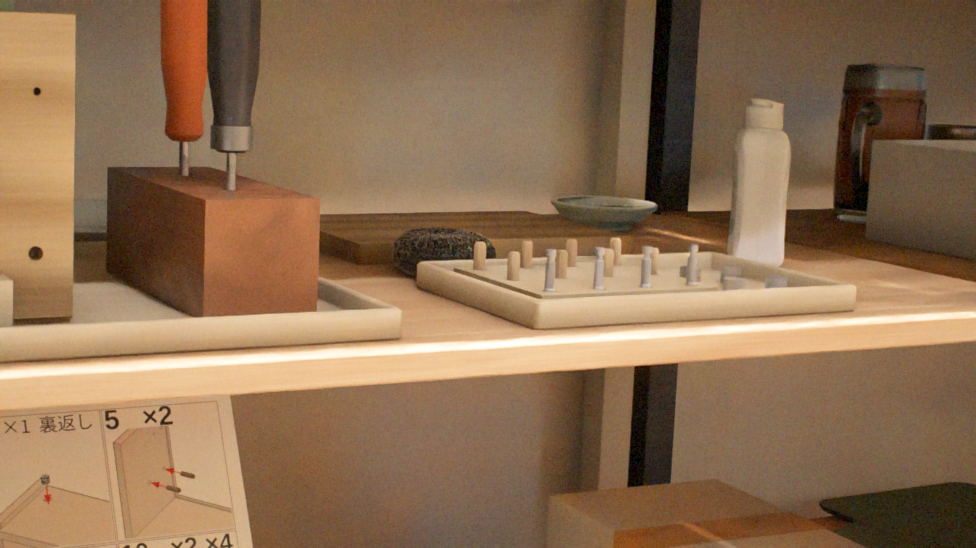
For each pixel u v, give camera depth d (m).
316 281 0.982
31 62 0.867
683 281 1.106
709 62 1.754
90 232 1.175
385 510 1.650
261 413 1.571
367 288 1.127
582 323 1.015
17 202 0.874
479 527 1.705
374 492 1.641
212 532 1.094
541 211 1.684
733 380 1.833
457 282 1.084
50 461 1.063
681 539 1.300
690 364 1.801
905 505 1.862
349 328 0.935
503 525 1.718
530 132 1.664
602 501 1.396
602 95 1.661
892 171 1.484
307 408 1.593
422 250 1.165
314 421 1.598
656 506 1.388
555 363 0.971
